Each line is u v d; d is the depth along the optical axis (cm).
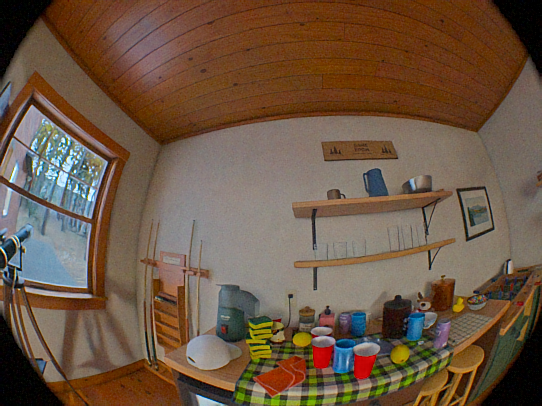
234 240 109.4
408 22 39.3
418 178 75.9
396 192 98.1
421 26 36.7
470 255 63.6
